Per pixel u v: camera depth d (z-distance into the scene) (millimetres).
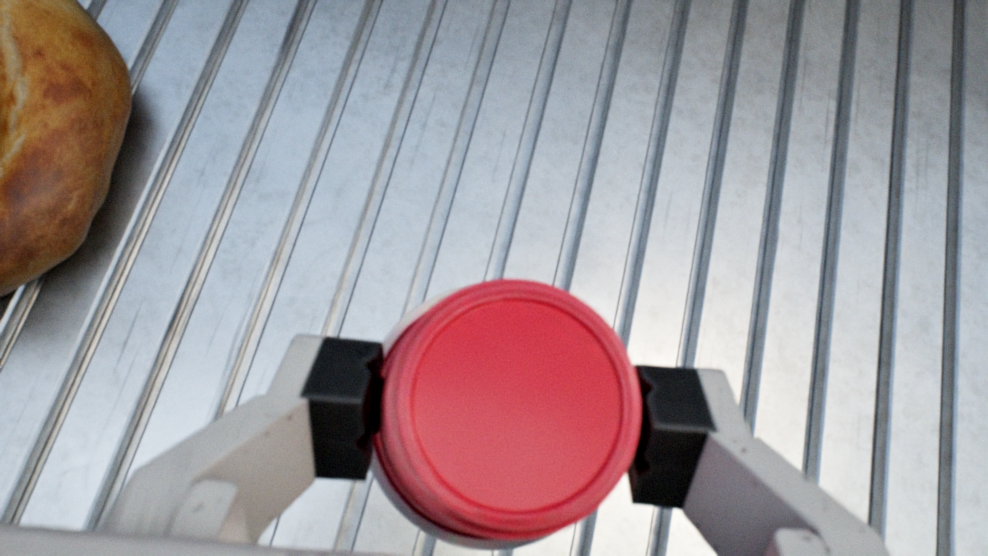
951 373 407
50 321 356
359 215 393
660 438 101
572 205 422
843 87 467
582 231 404
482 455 95
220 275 373
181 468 86
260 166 394
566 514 93
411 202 398
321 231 387
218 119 400
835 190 440
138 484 83
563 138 421
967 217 436
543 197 408
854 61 464
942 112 458
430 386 96
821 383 396
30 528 70
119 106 364
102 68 359
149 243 374
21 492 340
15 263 332
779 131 454
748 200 422
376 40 428
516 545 141
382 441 134
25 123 333
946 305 426
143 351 357
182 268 372
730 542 99
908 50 473
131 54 407
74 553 67
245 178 392
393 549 342
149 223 390
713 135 448
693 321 404
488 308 99
